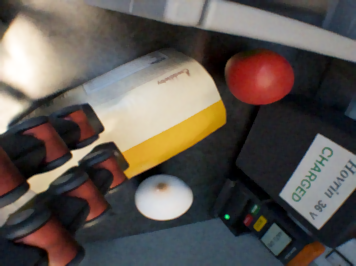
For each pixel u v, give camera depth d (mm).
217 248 447
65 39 213
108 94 206
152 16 80
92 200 85
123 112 201
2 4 176
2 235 55
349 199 244
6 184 56
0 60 200
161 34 245
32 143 73
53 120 96
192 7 72
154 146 232
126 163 137
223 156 392
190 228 484
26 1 182
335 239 255
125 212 380
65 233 64
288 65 255
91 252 393
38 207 65
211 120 243
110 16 217
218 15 77
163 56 228
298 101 325
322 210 271
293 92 371
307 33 95
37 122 78
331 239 259
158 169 353
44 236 58
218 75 301
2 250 51
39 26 198
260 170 357
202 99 224
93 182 93
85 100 208
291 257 348
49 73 225
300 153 299
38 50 209
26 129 77
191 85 212
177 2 70
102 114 196
